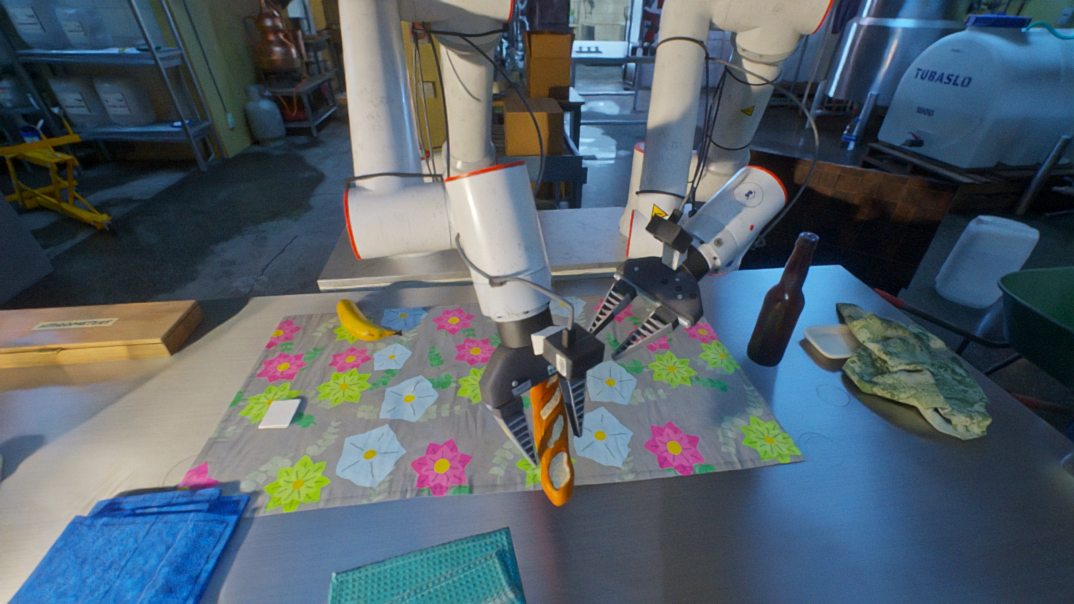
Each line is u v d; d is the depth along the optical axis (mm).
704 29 679
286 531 511
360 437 620
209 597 454
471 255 422
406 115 529
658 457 604
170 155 4181
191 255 2716
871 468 598
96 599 437
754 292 951
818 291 960
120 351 726
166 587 448
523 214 410
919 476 589
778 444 625
